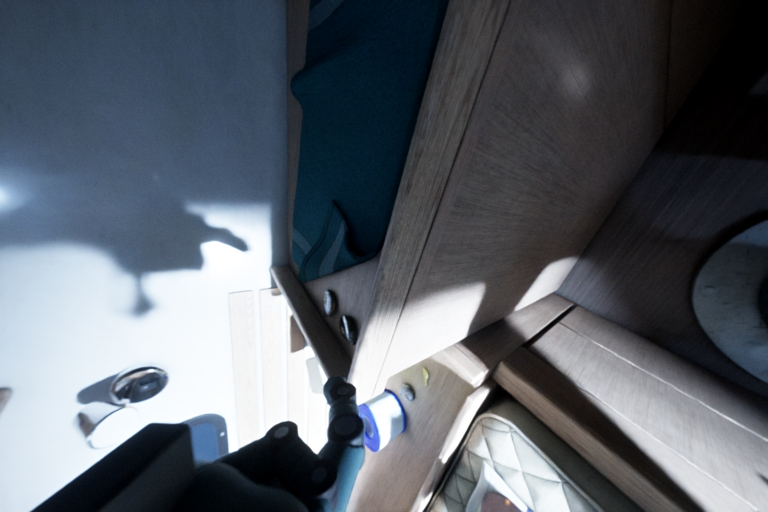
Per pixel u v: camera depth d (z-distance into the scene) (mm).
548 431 356
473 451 397
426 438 494
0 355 298
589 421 340
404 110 194
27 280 298
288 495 80
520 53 164
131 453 58
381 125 220
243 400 508
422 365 486
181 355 422
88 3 279
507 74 167
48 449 344
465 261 271
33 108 273
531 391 369
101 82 299
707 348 618
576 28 188
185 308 410
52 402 336
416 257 195
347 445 123
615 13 211
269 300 494
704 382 520
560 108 233
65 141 292
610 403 385
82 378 349
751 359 544
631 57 274
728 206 577
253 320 482
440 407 456
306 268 342
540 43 172
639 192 690
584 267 803
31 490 343
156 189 353
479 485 382
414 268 201
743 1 451
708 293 582
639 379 469
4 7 248
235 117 393
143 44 313
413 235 178
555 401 354
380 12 208
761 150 538
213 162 388
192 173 375
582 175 375
